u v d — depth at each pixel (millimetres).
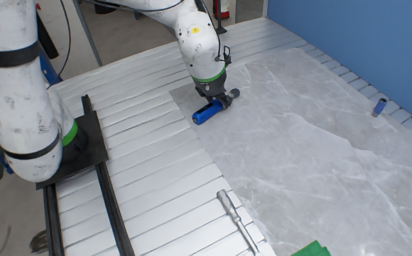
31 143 418
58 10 1624
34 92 381
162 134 815
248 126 816
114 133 831
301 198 634
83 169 695
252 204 634
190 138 797
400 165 672
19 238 1318
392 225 557
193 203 648
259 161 722
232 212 601
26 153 424
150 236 592
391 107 839
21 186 1569
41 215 1419
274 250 550
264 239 582
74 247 573
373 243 534
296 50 1115
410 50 729
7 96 350
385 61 828
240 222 584
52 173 505
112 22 3291
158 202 654
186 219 619
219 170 712
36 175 472
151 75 1041
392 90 847
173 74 1035
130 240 597
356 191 631
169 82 1001
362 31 866
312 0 1022
